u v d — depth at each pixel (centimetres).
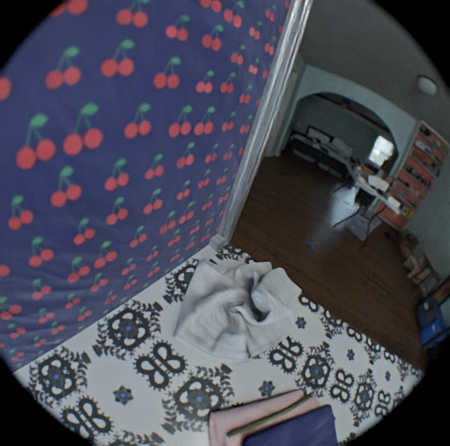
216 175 31.2
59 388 11.9
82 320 20.5
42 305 13.3
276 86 25.5
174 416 15.4
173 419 15.0
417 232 225.8
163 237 28.3
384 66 128.1
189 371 22.2
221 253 45.2
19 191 8.2
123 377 18.2
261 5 13.9
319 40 164.5
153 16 8.5
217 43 14.8
